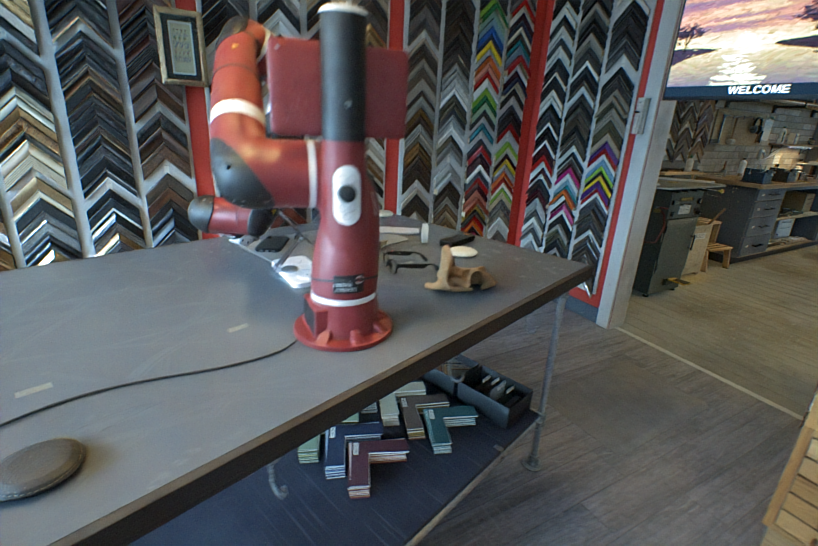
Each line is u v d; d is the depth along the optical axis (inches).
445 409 61.33
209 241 57.69
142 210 87.08
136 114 80.83
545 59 122.66
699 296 141.69
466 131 119.33
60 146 77.68
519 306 42.75
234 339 33.64
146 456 22.04
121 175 82.77
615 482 65.21
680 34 83.30
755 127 188.58
